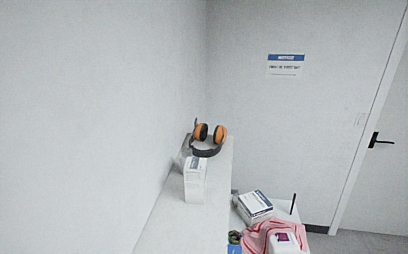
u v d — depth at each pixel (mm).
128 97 466
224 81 1631
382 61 1414
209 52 1559
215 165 843
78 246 337
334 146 1713
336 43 1412
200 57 1333
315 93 1565
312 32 1407
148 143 592
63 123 293
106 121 391
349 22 1353
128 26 448
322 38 1412
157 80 631
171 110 789
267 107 1664
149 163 608
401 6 1280
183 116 981
